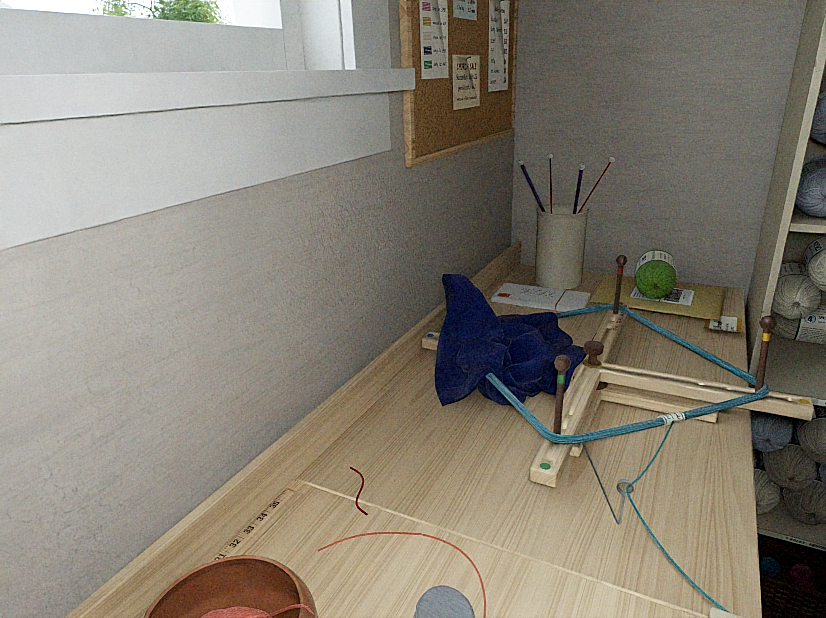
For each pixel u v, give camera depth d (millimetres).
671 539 696
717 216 1449
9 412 495
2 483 498
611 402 986
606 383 984
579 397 895
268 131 703
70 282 526
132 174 547
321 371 915
